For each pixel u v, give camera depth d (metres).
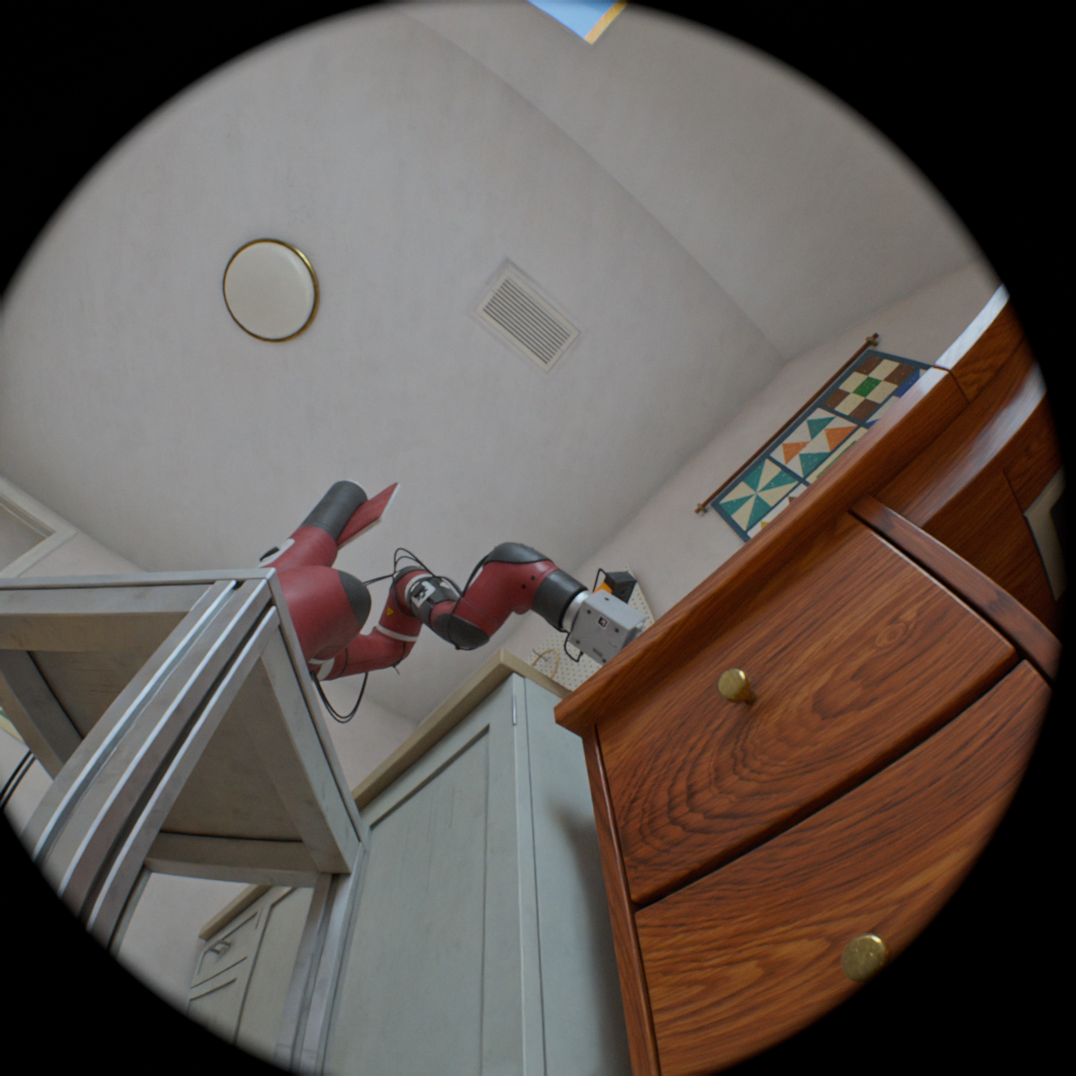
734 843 0.335
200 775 0.460
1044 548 0.436
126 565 2.045
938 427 0.382
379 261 1.527
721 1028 0.256
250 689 0.348
